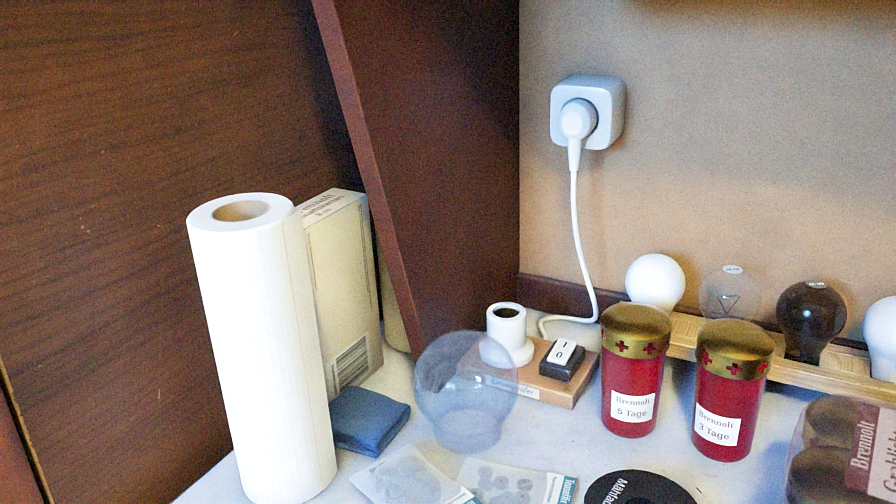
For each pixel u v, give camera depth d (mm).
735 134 692
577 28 729
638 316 625
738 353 575
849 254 683
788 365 668
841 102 637
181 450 658
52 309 521
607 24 712
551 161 801
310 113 740
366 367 758
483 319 806
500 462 640
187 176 611
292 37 697
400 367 782
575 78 733
